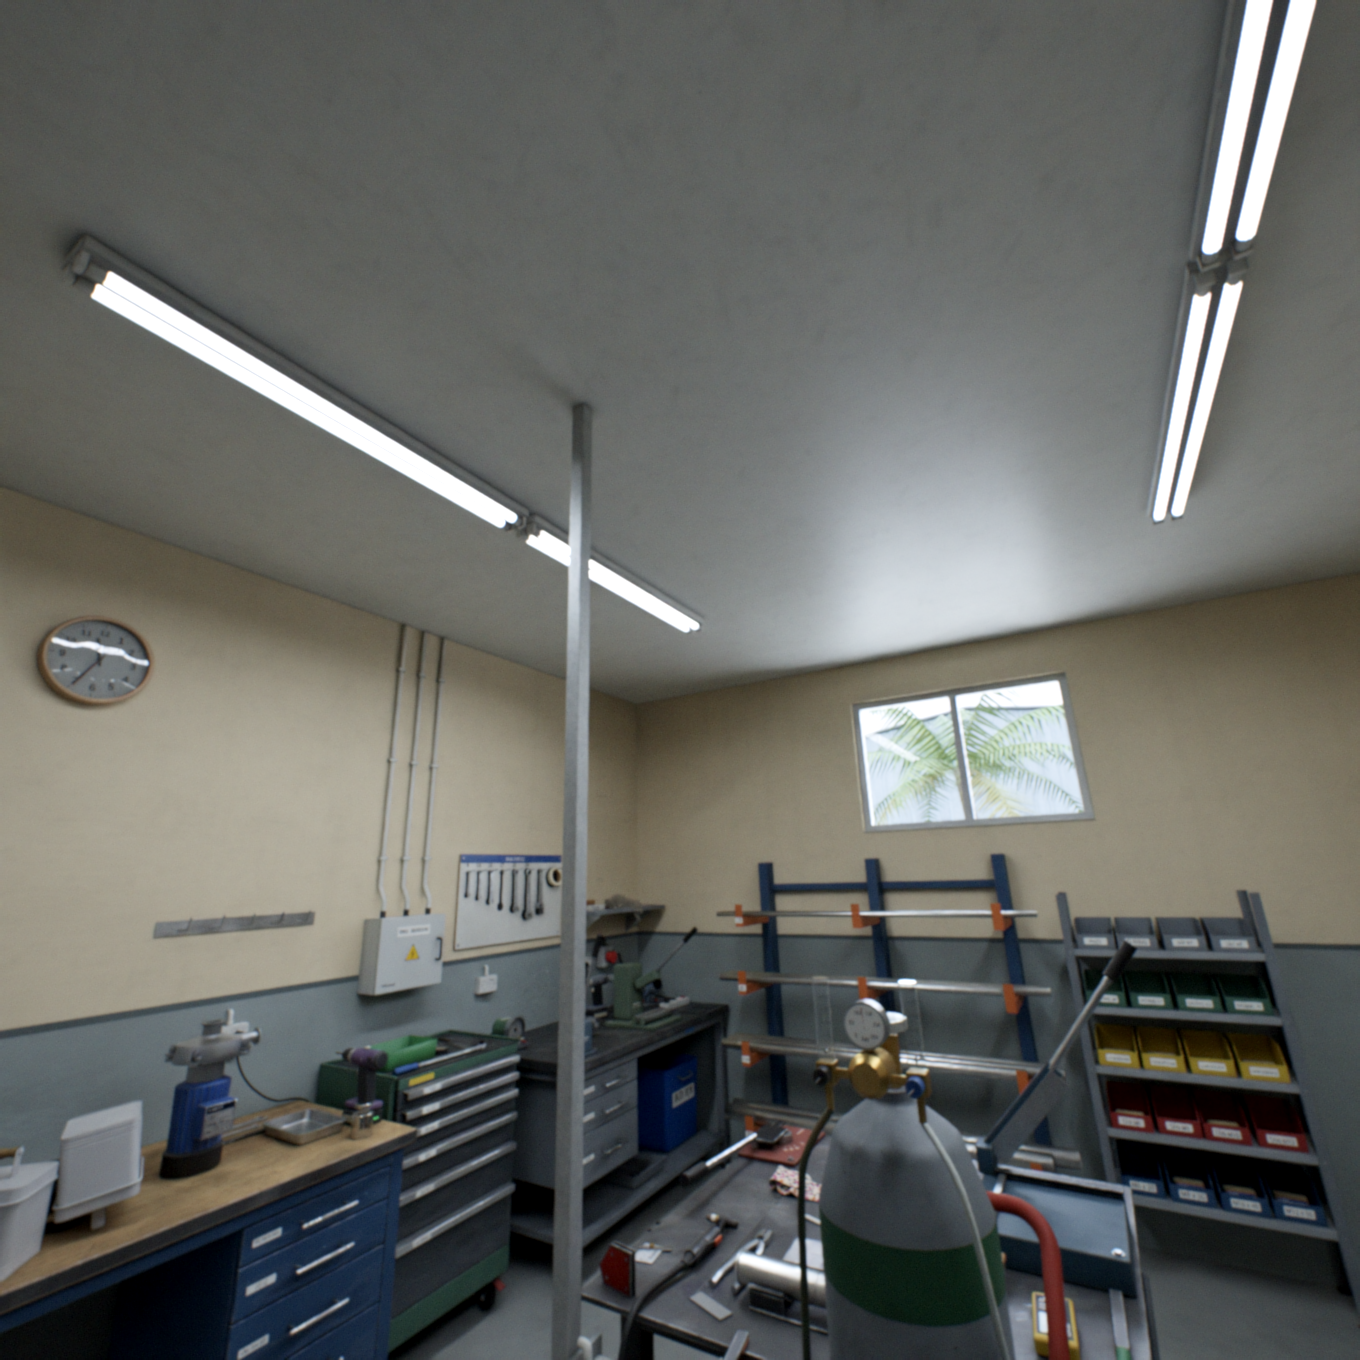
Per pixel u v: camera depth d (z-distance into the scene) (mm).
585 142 1174
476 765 3600
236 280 1420
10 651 2065
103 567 2309
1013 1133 1648
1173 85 1115
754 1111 3542
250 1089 2420
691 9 998
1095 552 2799
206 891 2408
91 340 1563
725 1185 1759
